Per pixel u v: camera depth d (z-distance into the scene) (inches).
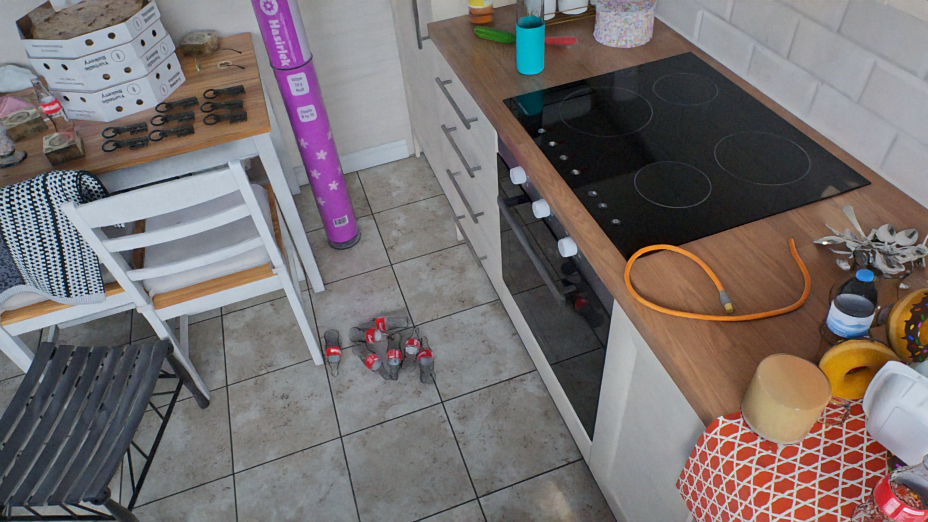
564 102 56.52
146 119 74.03
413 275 92.20
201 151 70.82
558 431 72.28
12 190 56.75
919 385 25.37
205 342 86.22
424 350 79.73
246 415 77.26
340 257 96.24
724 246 42.33
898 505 25.50
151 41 73.55
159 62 75.28
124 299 71.58
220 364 83.27
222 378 81.60
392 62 101.02
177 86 79.14
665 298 39.50
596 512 65.30
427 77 84.51
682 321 38.10
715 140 50.59
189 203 58.55
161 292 68.47
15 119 72.74
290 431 75.15
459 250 95.21
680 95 55.79
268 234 65.37
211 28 88.37
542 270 52.33
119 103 73.86
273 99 98.51
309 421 75.93
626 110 54.77
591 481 67.72
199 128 71.58
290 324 87.31
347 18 93.82
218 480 71.35
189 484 71.30
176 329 88.38
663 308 38.55
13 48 81.89
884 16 42.50
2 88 81.33
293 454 72.94
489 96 58.74
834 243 40.76
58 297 64.19
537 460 69.95
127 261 71.68
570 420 64.14
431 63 78.54
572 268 50.32
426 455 71.48
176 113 74.47
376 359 79.40
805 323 37.25
